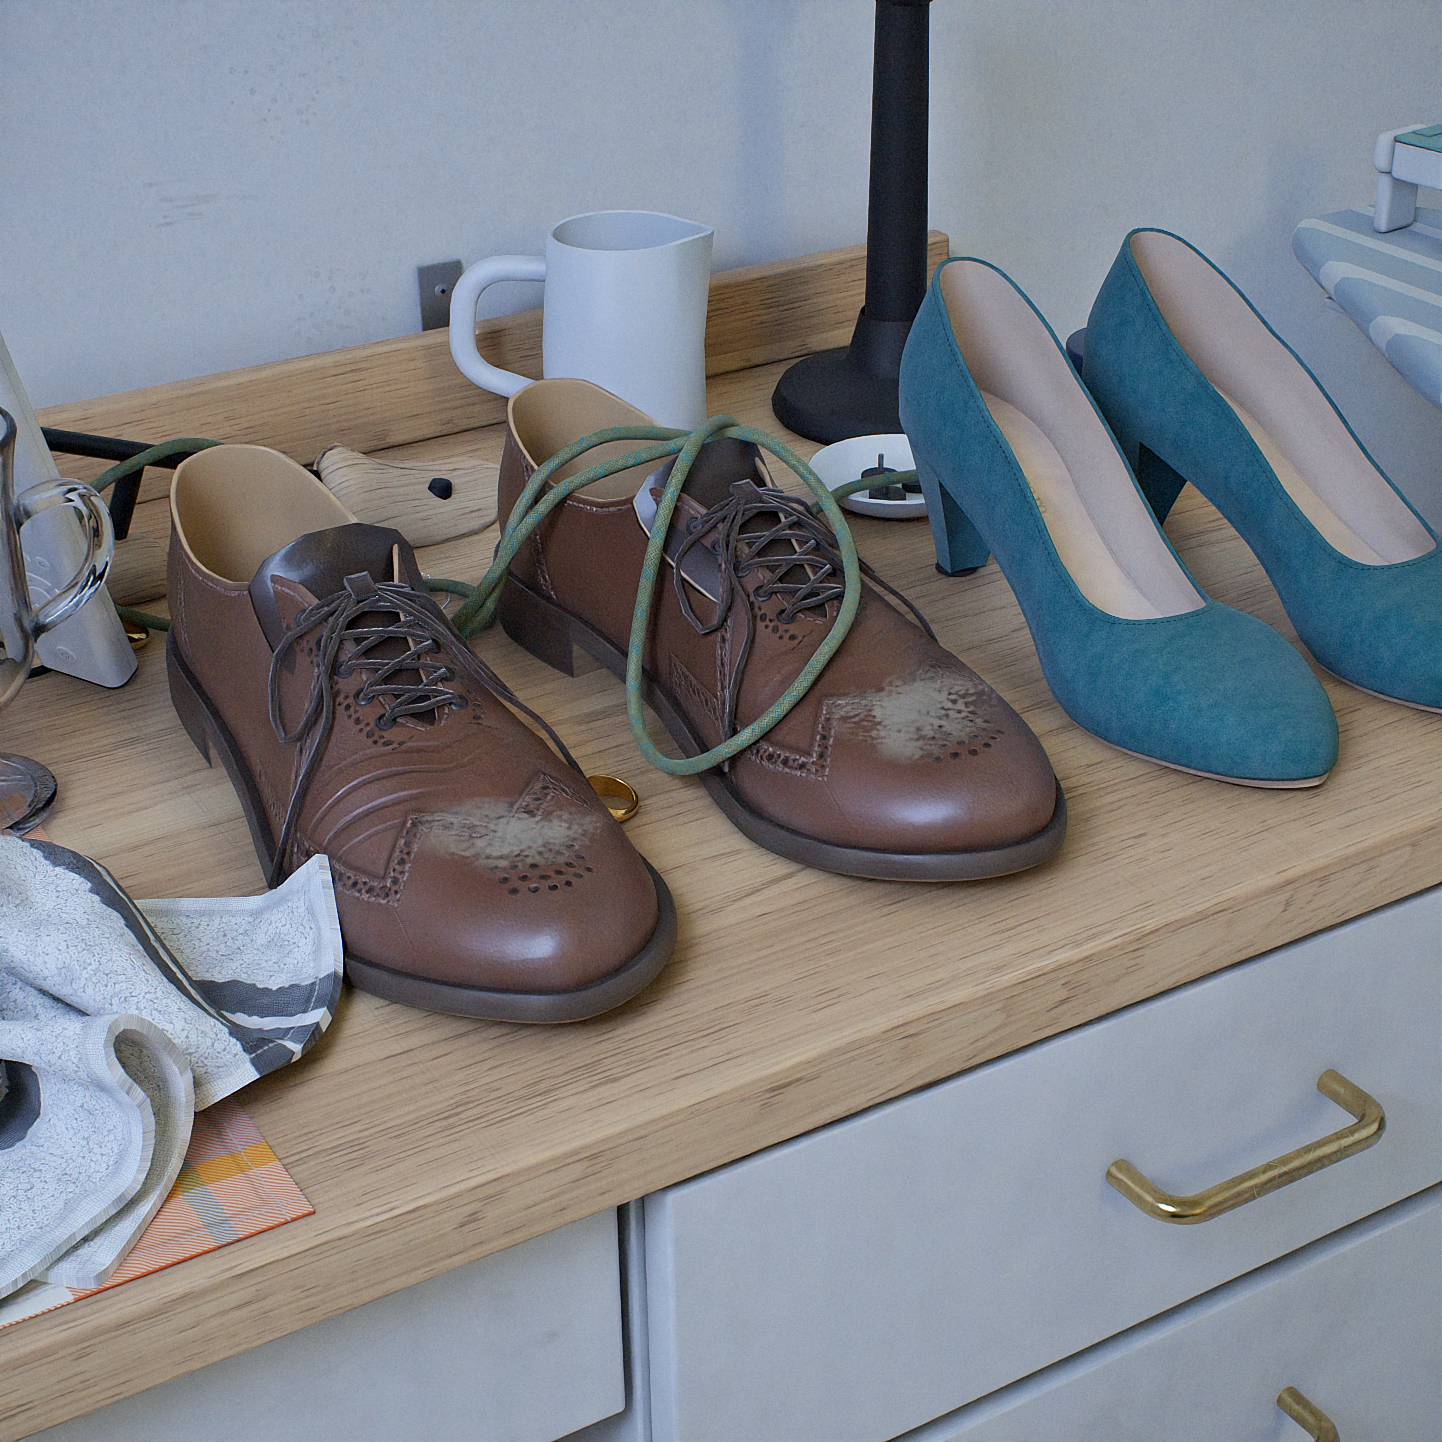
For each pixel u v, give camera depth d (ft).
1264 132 4.595
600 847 2.477
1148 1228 2.791
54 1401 2.061
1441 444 5.222
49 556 2.883
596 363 3.574
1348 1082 2.828
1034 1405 2.814
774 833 2.676
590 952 2.367
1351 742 2.909
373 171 3.685
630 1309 2.496
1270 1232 2.924
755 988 2.471
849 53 4.043
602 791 2.812
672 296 3.561
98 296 3.540
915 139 3.657
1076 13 4.254
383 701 2.589
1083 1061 2.607
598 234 3.699
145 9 3.408
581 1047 2.386
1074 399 3.152
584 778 2.681
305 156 3.619
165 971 2.330
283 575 2.676
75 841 2.745
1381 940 2.802
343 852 2.494
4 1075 2.241
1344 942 2.766
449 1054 2.378
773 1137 2.393
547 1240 2.380
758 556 2.832
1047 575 2.969
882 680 2.723
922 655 2.778
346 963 2.458
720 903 2.613
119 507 3.247
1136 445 3.278
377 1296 2.205
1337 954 2.768
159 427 3.561
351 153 3.655
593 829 2.503
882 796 2.601
